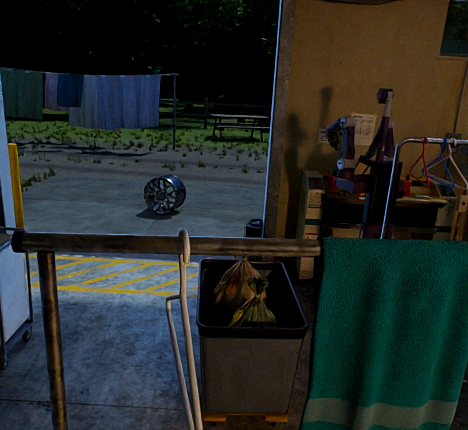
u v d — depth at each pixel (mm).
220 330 2134
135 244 564
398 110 4292
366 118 4319
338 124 3246
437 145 4386
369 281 598
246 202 7045
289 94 4267
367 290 602
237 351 2195
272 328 2143
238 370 2239
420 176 4483
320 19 4062
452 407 668
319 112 4312
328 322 616
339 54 4150
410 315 612
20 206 5182
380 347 621
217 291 2727
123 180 8074
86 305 3656
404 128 4342
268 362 2227
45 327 594
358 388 638
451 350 642
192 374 520
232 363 2221
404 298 608
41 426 2387
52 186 7385
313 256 588
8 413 2465
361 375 632
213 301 2714
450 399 663
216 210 6525
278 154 4340
